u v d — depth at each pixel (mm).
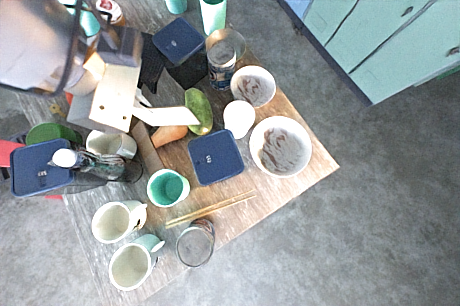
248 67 458
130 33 173
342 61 1242
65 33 169
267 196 438
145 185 442
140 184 443
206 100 444
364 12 1012
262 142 461
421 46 897
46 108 486
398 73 1017
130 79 261
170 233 418
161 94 499
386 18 950
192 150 347
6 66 154
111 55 168
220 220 425
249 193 440
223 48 402
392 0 904
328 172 453
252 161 458
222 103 494
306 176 450
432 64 897
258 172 452
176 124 384
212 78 458
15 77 164
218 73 438
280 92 503
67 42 170
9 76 162
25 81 170
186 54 395
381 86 1114
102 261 405
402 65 986
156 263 370
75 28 131
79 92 214
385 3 928
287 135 456
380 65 1067
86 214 427
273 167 441
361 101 1306
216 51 403
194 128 429
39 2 153
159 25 551
